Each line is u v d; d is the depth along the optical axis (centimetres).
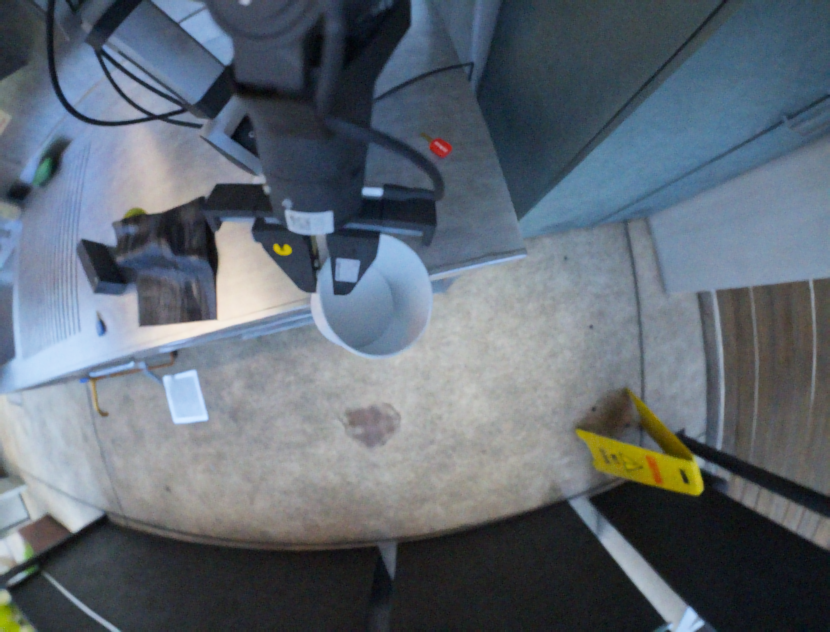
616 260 132.9
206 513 127.4
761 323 88.7
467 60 77.1
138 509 126.6
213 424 129.6
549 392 130.6
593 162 53.5
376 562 115.7
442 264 42.1
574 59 41.4
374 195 16.6
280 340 131.3
